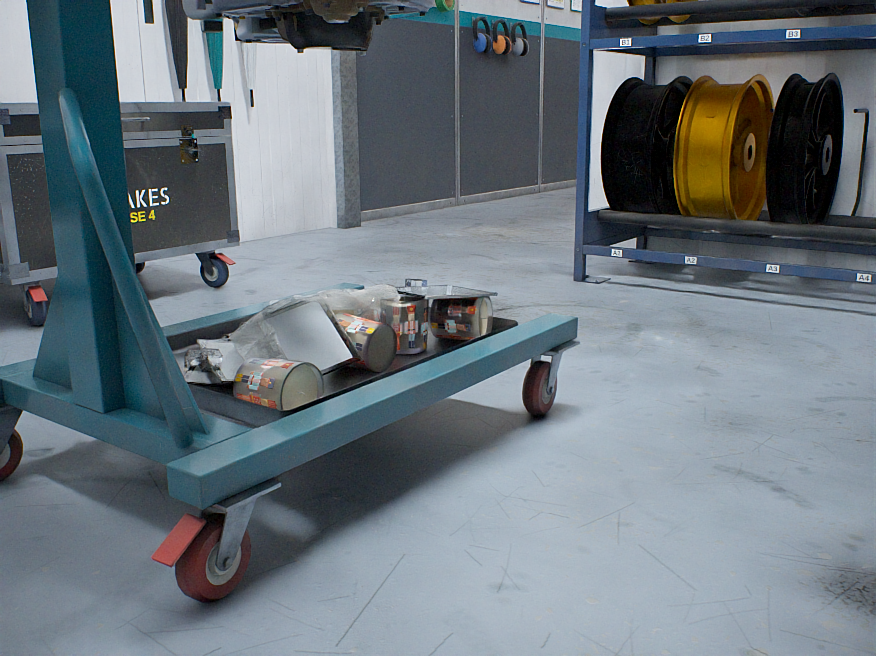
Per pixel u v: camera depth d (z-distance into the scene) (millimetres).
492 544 1086
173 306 2426
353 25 1186
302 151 3815
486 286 2657
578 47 5722
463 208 4730
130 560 1052
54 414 1155
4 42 2691
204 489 900
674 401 1605
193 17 1403
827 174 2625
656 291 2563
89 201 839
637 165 2578
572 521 1144
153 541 1099
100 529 1131
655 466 1316
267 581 1004
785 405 1577
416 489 1245
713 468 1306
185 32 3142
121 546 1087
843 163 2652
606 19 2590
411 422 1512
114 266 870
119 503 1207
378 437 1444
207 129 2521
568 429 1471
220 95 3331
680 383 1709
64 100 936
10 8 2688
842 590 970
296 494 1232
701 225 2542
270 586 993
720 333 2083
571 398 1628
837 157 2614
